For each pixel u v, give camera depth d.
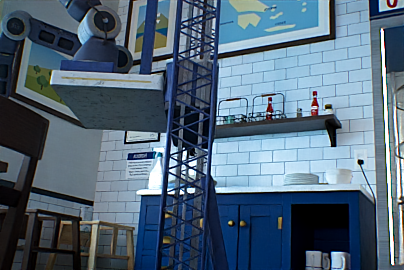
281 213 2.359
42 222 2.904
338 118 2.848
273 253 2.324
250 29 3.301
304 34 3.091
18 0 3.084
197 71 1.397
